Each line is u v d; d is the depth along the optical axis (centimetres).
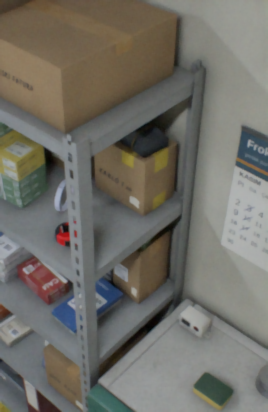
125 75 121.8
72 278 139.5
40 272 177.6
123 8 127.5
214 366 164.3
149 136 143.2
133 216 153.0
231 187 147.7
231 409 154.6
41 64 110.7
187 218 162.2
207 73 135.2
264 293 159.6
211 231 161.5
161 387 159.2
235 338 171.4
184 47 136.0
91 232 128.5
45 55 111.1
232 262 162.1
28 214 153.1
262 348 168.9
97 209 154.8
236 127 137.4
